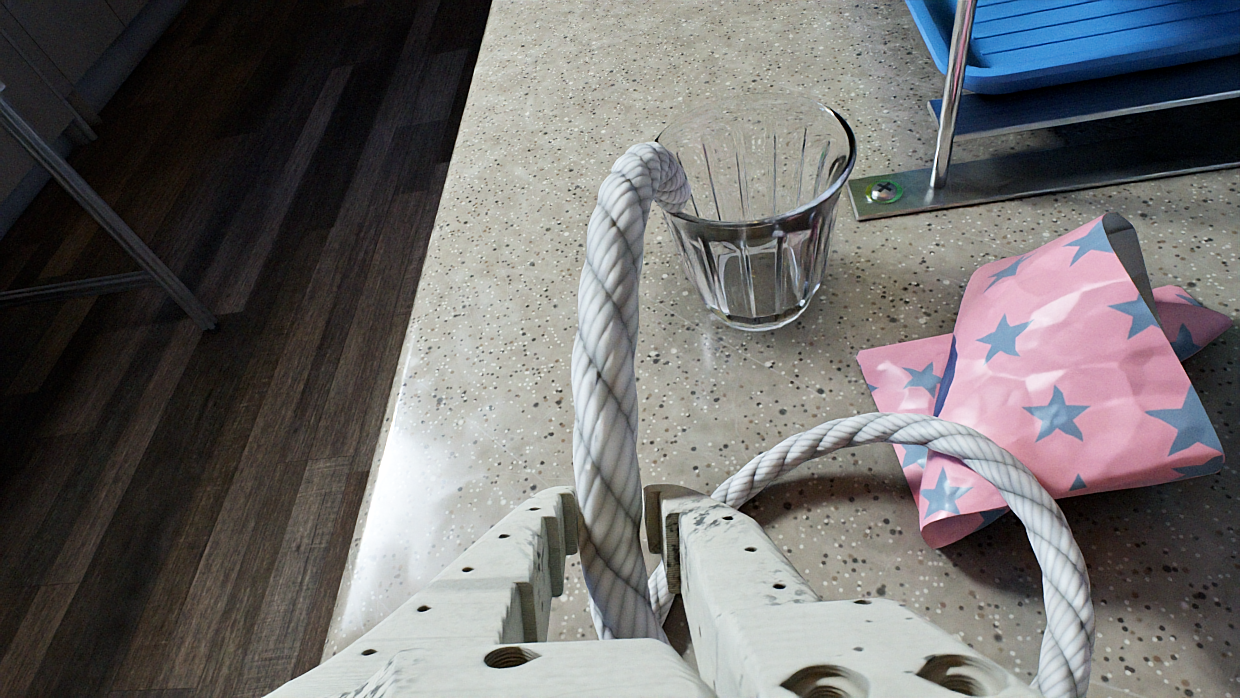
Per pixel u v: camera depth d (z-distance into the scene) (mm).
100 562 1492
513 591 91
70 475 1667
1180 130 355
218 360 1805
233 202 2253
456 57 2533
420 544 306
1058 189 349
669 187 196
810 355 323
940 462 248
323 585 1348
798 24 494
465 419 342
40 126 2521
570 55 534
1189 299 295
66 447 1728
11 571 1528
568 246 403
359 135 2343
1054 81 345
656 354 342
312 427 1599
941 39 360
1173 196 335
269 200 2216
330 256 1973
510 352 363
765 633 61
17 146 2430
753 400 315
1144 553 244
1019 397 240
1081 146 363
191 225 2222
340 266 1936
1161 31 358
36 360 1966
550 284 387
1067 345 235
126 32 3076
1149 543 246
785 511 280
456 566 98
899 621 62
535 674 55
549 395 340
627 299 127
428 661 58
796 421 304
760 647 59
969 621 243
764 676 54
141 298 2040
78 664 1355
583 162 449
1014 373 244
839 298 339
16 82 2453
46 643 1398
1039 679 182
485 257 412
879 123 411
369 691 58
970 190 360
